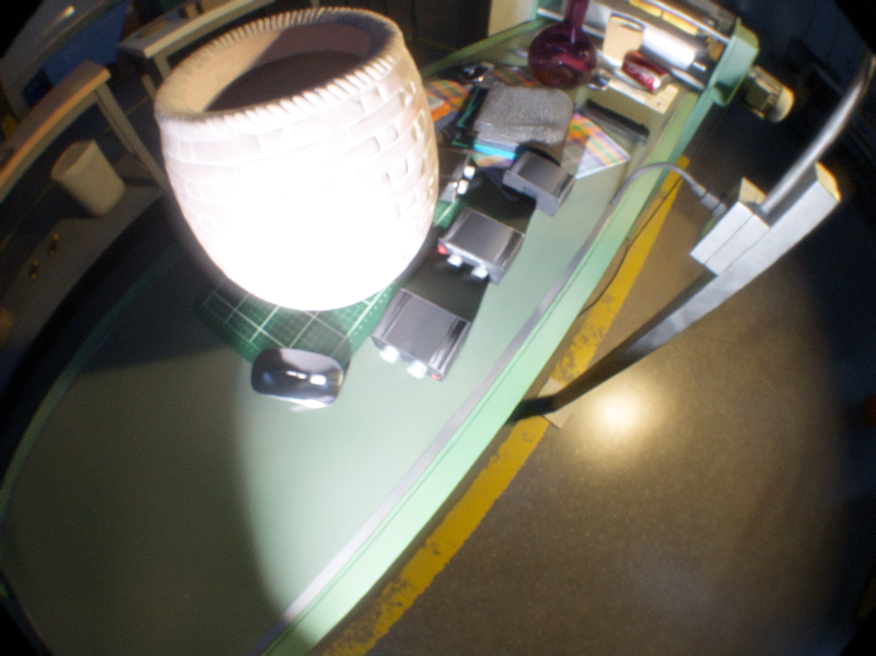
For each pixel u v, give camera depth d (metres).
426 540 1.051
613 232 0.484
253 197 0.216
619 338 1.351
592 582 0.986
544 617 0.941
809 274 1.562
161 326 0.405
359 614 0.940
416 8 1.935
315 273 0.289
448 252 0.431
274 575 0.297
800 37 3.304
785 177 0.277
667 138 0.602
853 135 1.924
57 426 0.336
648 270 1.491
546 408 1.228
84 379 0.368
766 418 1.207
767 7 3.414
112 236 1.303
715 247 0.392
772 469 1.113
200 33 1.068
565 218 0.485
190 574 0.287
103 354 0.385
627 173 0.536
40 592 0.217
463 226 0.425
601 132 0.576
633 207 0.508
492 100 0.568
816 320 1.426
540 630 0.922
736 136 2.106
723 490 1.094
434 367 0.354
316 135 0.200
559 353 1.321
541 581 0.994
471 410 0.379
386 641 0.904
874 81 1.970
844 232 1.804
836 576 0.817
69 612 0.222
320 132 0.200
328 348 0.397
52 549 0.260
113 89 2.461
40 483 0.297
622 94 0.656
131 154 1.566
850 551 0.857
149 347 0.392
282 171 0.207
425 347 0.362
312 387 0.357
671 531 1.044
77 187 1.124
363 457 0.352
